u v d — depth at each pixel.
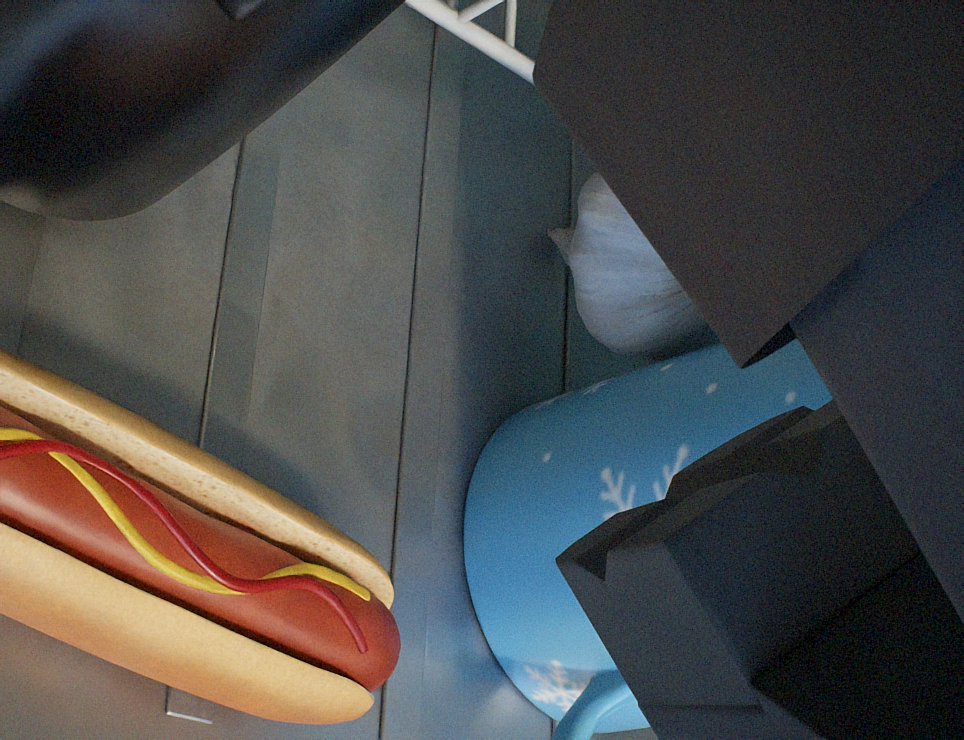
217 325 0.345
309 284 0.371
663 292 0.382
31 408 0.277
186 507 0.293
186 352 0.338
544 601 0.365
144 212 0.339
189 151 0.293
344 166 0.391
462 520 0.388
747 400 0.332
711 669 0.072
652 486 0.343
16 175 0.289
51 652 0.294
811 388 0.319
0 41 0.264
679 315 0.383
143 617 0.278
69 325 0.317
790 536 0.072
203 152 0.298
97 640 0.278
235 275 0.352
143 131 0.280
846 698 0.066
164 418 0.329
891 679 0.066
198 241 0.349
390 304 0.390
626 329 0.387
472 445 0.398
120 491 0.279
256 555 0.300
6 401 0.275
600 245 0.382
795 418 0.086
